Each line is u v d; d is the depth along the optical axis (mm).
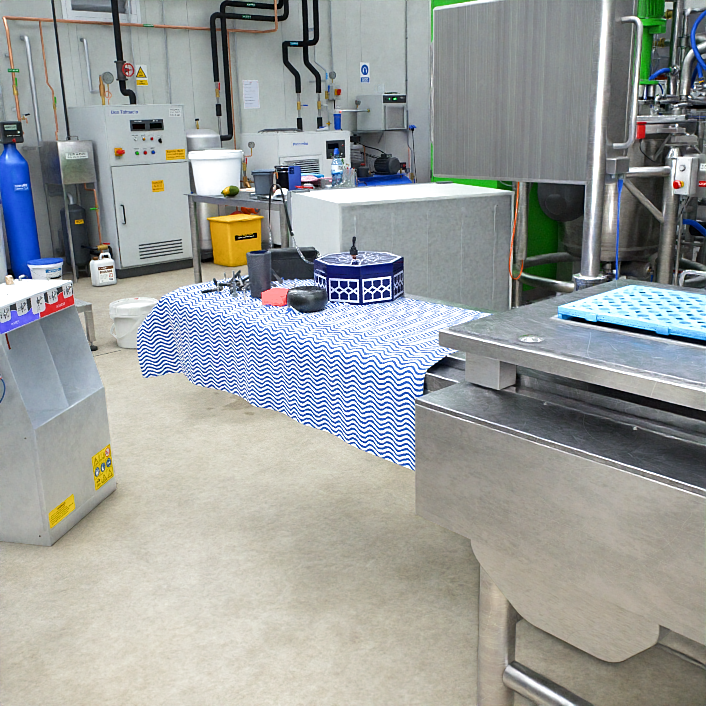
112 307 5130
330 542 2775
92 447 3030
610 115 2133
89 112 7214
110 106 7062
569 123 2193
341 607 2408
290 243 4291
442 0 4605
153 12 7955
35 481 2734
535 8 2196
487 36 2326
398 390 1882
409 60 10363
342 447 3563
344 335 2069
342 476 3278
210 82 8519
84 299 6646
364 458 3443
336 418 2082
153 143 7398
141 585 2548
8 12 7071
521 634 2263
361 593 2475
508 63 2294
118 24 7552
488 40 2327
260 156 8593
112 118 7094
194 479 3285
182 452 3554
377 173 9975
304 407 2163
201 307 2475
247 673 2133
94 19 7570
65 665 2183
